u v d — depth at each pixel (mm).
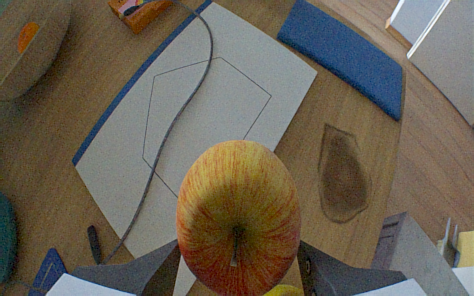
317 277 84
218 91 254
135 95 250
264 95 254
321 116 254
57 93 258
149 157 226
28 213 201
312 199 223
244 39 281
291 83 261
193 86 255
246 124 241
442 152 1091
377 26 1412
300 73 266
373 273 73
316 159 237
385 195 226
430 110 1192
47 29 199
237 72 263
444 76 1154
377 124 255
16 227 184
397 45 1368
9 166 218
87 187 213
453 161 1074
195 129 238
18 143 231
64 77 268
